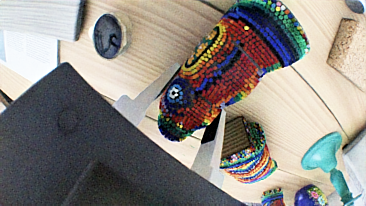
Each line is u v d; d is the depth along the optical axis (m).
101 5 0.115
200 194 0.051
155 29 0.128
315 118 0.164
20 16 0.096
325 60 0.120
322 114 0.159
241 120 0.160
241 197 0.295
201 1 0.119
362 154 0.136
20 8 0.090
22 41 0.125
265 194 0.272
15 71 0.152
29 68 0.148
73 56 0.146
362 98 0.133
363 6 0.053
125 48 0.130
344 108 0.148
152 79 0.156
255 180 0.178
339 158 0.217
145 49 0.140
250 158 0.138
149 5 0.116
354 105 0.142
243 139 0.141
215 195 0.055
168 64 0.146
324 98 0.146
